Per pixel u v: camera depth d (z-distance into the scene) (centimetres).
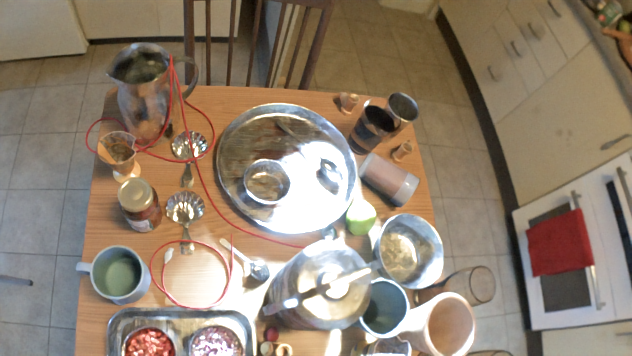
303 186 68.6
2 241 140.4
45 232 142.2
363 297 45.2
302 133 72.8
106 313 60.1
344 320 44.2
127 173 66.0
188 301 61.1
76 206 146.3
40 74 171.4
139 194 54.7
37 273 136.2
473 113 168.6
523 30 117.9
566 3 89.8
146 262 63.3
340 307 44.5
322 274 45.2
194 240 64.8
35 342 126.8
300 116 73.9
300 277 46.0
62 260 138.3
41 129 159.4
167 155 70.6
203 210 65.3
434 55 182.8
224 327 55.8
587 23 81.1
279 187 68.0
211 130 72.7
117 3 145.8
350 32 185.2
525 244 127.5
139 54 59.1
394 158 70.4
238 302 61.1
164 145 71.4
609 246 82.0
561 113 104.1
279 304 44.7
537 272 113.5
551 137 111.1
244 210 66.7
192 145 71.0
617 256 78.2
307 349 58.3
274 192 67.6
